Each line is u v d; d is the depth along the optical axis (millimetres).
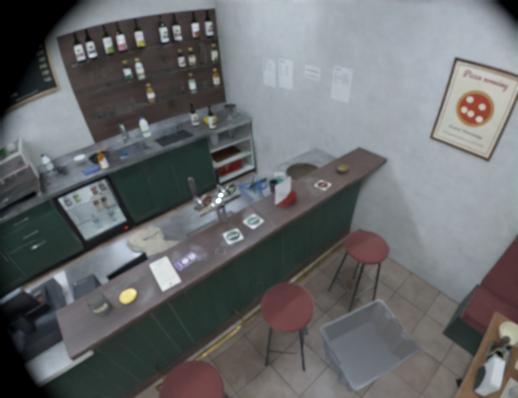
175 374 1316
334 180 2036
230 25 2978
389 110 2099
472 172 1834
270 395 1882
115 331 1136
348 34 2021
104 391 1561
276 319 1565
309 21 2212
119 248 1791
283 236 2139
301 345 1765
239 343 2183
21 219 2191
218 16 3050
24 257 2355
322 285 2617
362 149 2420
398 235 2649
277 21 2462
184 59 3085
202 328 2001
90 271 1635
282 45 2574
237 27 2910
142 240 1813
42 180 2473
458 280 2342
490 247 1973
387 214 2629
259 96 3234
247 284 2132
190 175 3367
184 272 1384
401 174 2301
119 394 1687
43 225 2379
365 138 2402
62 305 1354
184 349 1974
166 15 2672
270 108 3190
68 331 1106
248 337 2223
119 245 1813
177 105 3336
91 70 2464
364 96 2204
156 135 3178
